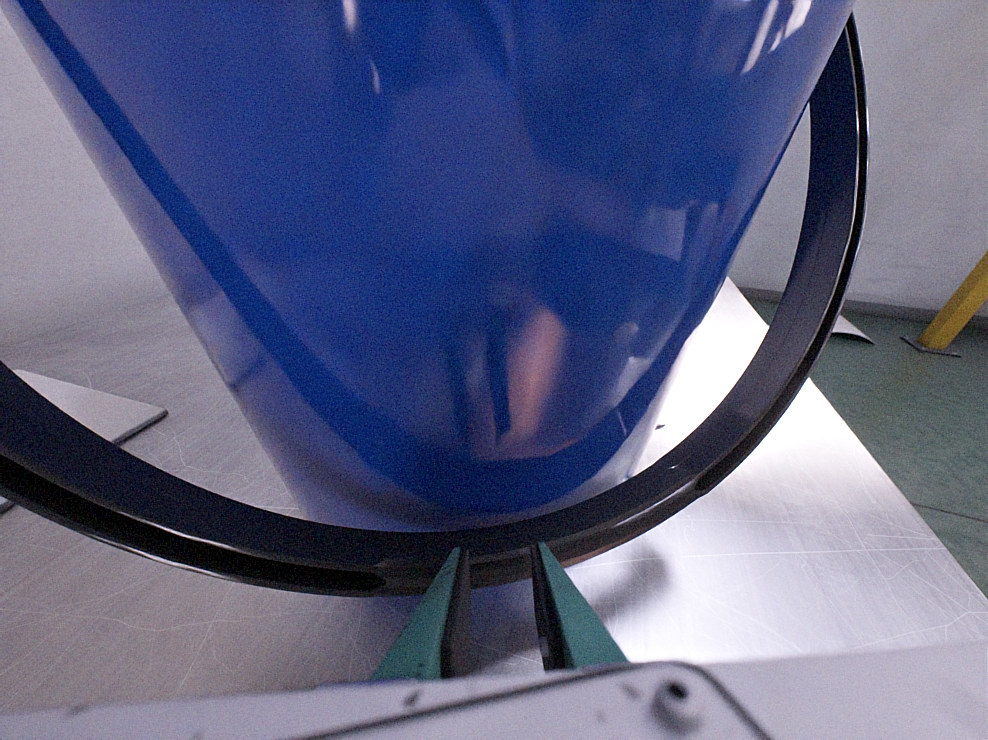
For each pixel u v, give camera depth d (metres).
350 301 0.065
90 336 0.302
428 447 0.089
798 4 0.055
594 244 0.063
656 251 0.070
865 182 0.134
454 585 0.070
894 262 2.393
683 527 0.162
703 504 0.173
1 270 0.298
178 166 0.057
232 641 0.120
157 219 0.068
